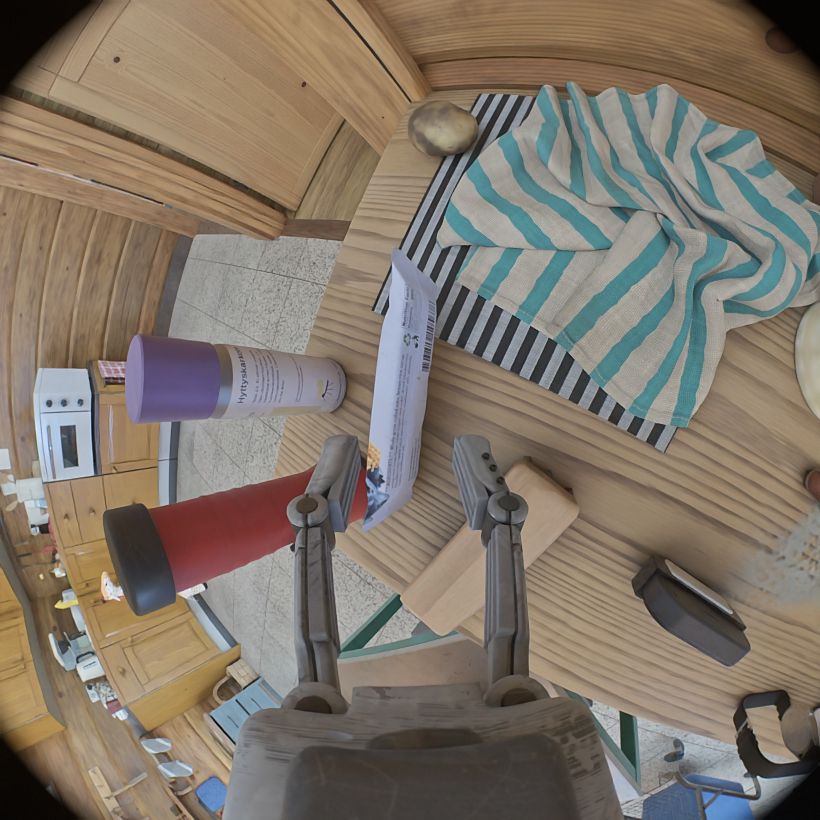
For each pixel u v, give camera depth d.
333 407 0.236
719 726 0.098
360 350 0.233
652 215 0.123
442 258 0.196
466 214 0.165
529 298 0.171
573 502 0.134
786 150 0.069
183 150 0.560
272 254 1.121
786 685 0.076
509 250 0.174
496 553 0.067
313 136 0.884
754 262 0.083
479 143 0.177
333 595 0.065
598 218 0.140
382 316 0.222
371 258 0.225
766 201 0.082
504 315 0.180
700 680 0.117
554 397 0.171
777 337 0.103
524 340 0.176
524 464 0.145
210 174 0.755
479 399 0.192
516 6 0.082
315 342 0.254
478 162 0.153
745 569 0.113
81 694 0.753
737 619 0.096
